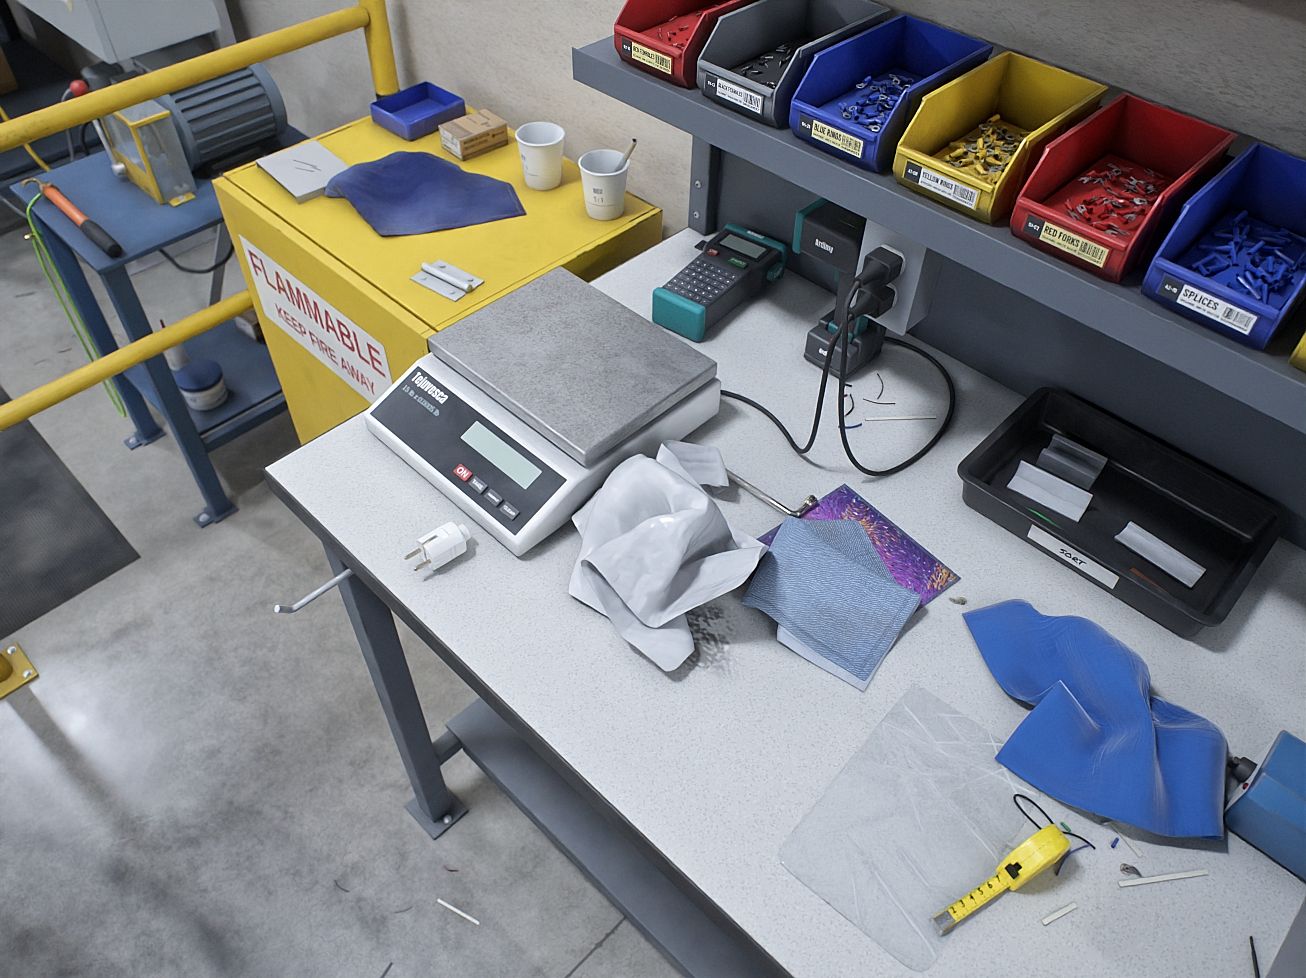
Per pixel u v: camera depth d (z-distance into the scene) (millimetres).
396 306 1347
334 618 2054
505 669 926
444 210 1497
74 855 1693
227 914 1633
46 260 2927
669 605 948
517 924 1635
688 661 937
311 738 1862
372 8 1746
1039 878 798
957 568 1021
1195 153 876
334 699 1921
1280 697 920
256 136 1948
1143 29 945
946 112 916
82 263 2919
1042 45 1024
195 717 1886
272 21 2218
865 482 1103
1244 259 815
